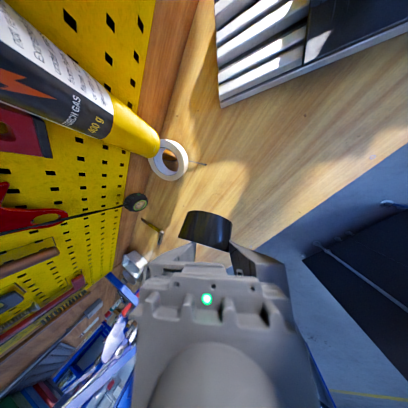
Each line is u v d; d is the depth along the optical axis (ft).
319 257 3.011
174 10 0.570
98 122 0.376
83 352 5.948
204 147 0.898
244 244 1.066
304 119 0.631
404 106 0.498
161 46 0.619
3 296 0.651
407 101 0.491
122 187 0.963
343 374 4.556
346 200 2.698
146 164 1.095
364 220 2.698
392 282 1.842
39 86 0.246
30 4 0.294
